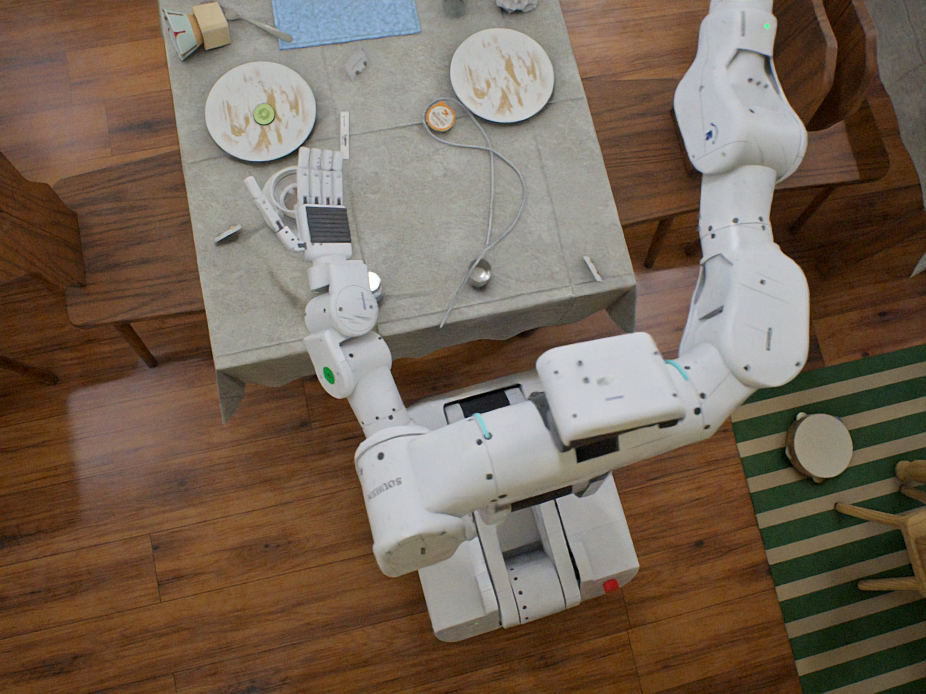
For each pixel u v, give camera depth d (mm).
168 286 1468
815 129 1386
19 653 1722
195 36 1206
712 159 784
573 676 1836
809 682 1884
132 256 1472
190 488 1833
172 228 1491
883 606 1941
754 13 779
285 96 1249
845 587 1941
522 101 1290
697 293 870
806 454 1951
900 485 2011
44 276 1304
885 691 1898
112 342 1883
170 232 1489
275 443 1875
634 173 1614
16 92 1986
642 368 632
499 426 717
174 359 1890
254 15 1283
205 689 1748
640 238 2080
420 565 779
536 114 1299
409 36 1304
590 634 1860
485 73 1294
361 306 978
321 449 1884
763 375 725
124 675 1736
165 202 1500
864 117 1702
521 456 703
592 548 1530
